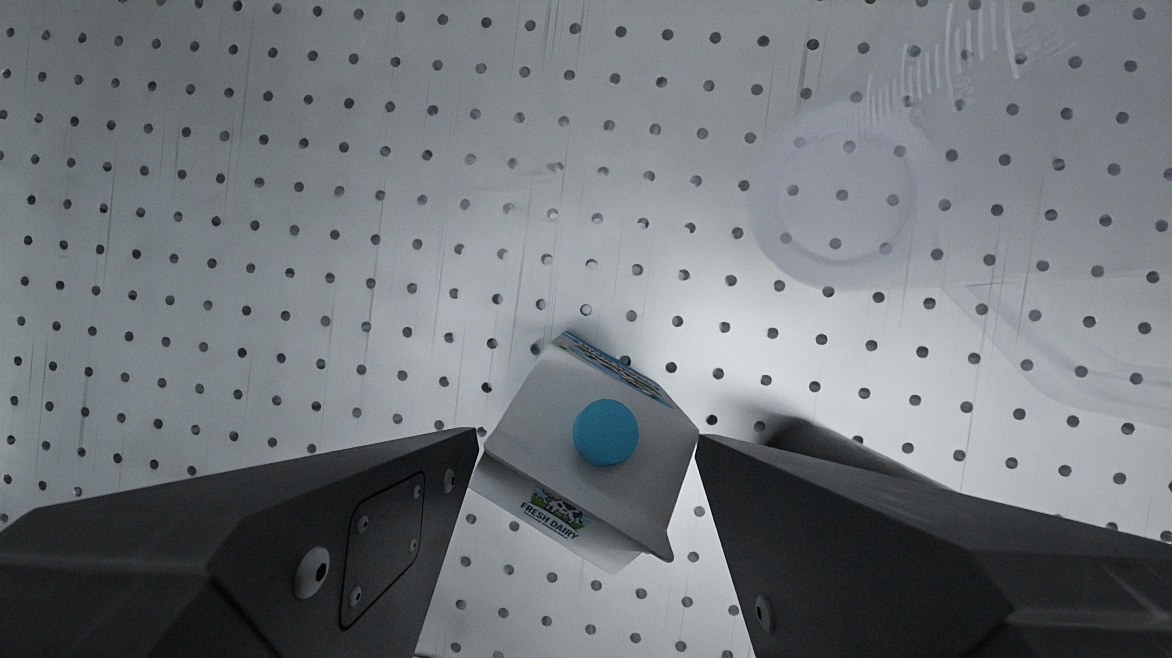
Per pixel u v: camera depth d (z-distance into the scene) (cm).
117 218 23.9
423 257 22.3
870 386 20.5
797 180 20.6
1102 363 19.5
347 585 6.0
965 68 19.8
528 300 21.9
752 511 8.4
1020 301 19.8
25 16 24.1
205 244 23.4
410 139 22.3
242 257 23.2
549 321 21.8
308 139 22.8
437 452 9.6
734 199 20.8
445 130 22.1
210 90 23.2
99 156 23.9
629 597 21.7
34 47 24.1
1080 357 19.6
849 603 5.3
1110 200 19.4
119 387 24.0
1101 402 19.6
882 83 20.1
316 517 5.3
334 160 22.6
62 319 24.3
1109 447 19.6
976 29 19.7
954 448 20.2
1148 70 19.1
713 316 21.0
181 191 23.5
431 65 22.1
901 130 20.1
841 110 20.3
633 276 21.4
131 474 24.1
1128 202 19.3
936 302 20.1
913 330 20.2
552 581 22.1
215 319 23.4
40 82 24.1
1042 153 19.6
